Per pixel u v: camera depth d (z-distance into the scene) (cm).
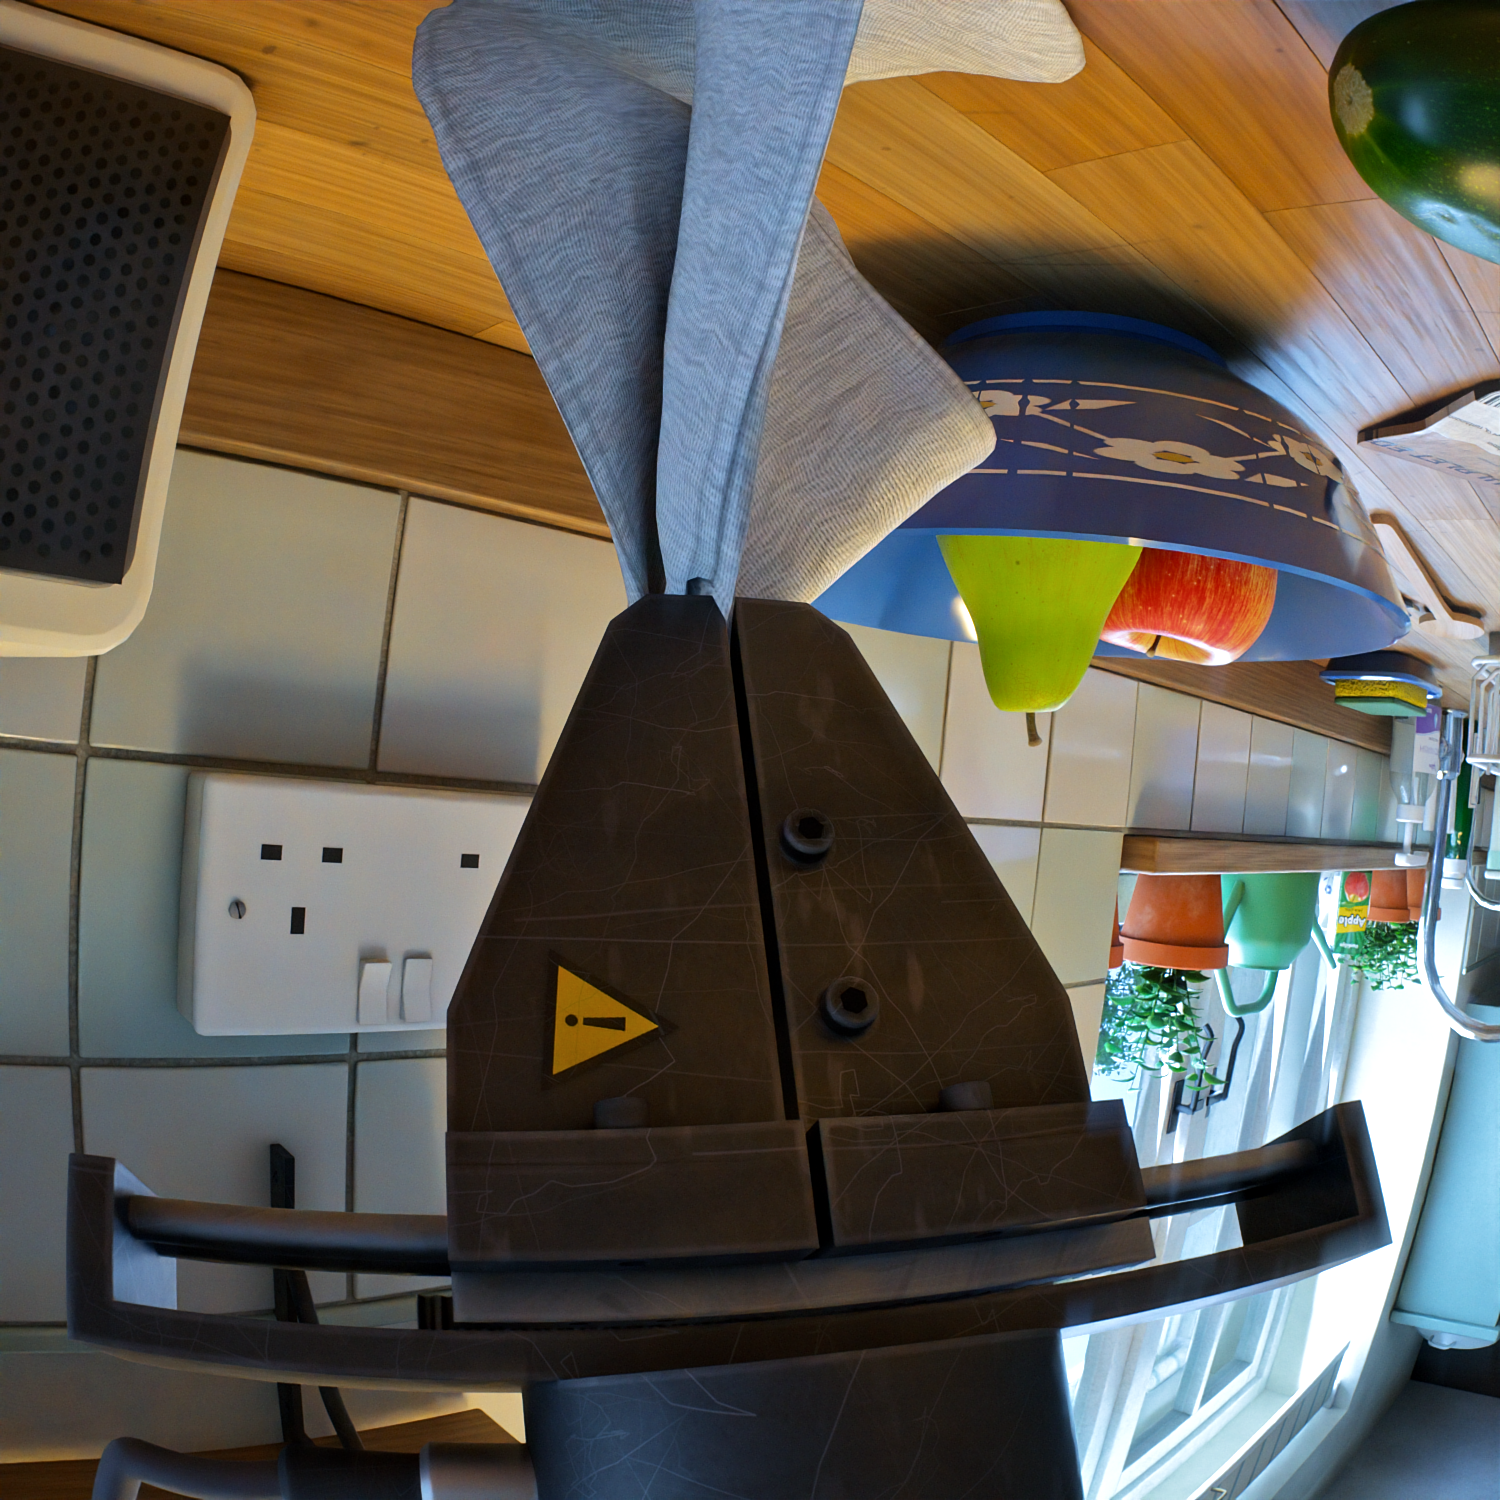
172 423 22.1
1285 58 18.0
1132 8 17.8
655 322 16.8
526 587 45.3
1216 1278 11.2
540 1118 11.1
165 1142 35.8
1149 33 18.5
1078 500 27.5
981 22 17.8
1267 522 27.4
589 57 17.4
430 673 42.7
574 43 19.0
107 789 34.4
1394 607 29.6
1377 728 116.3
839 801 13.9
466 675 43.7
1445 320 27.8
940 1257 11.1
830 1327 10.3
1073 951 74.7
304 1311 36.3
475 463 41.8
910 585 47.6
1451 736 119.3
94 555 20.8
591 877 12.8
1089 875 75.5
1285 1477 151.2
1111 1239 11.5
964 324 36.0
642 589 16.2
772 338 13.5
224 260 33.8
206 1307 36.5
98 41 18.5
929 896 13.5
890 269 32.4
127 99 19.4
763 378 13.7
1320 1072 182.4
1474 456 36.2
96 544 20.8
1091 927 76.1
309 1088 39.8
